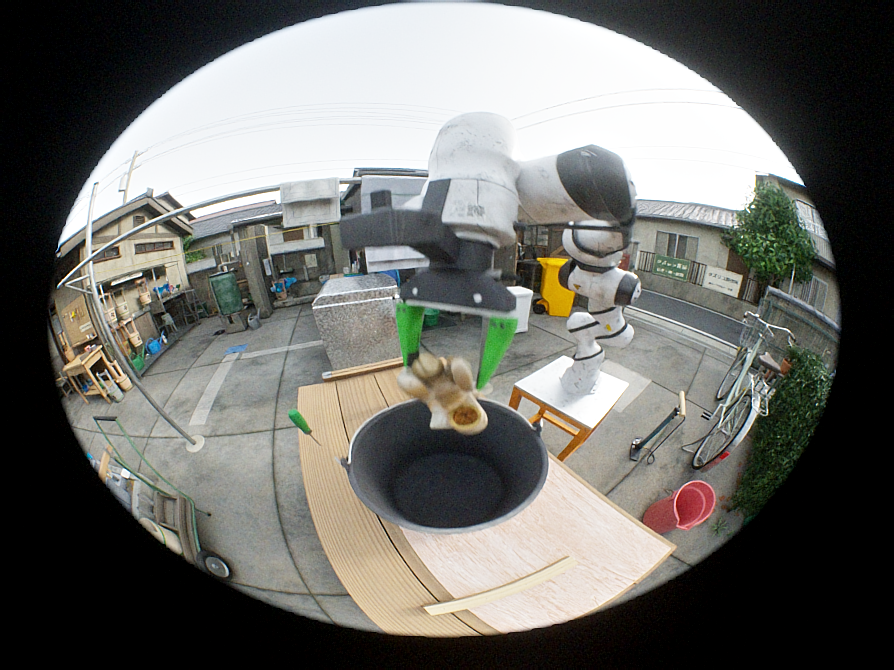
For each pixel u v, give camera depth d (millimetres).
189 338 2565
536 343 2504
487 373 183
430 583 128
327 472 422
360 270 3567
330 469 433
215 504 433
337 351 1631
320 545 442
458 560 196
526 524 278
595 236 304
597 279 453
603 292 452
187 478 500
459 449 488
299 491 770
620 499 629
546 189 172
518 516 305
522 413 1467
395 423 392
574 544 190
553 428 1291
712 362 1640
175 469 504
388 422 378
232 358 2101
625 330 620
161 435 712
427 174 2086
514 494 291
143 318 1710
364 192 616
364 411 670
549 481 392
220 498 499
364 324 1616
